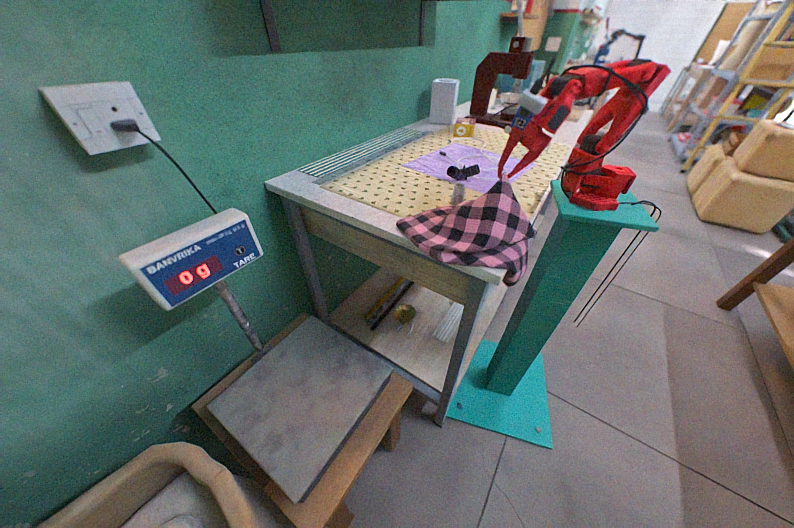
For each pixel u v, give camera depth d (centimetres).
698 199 236.4
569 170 54.2
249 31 56.4
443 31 113.1
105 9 40.3
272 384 63.8
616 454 98.1
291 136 73.3
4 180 38.6
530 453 97.8
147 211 53.4
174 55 48.4
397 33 91.7
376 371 66.8
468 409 107.5
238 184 66.3
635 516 85.5
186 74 50.7
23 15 35.2
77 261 47.9
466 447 98.8
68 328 50.2
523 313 80.5
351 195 66.3
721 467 95.8
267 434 56.0
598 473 93.7
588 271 64.7
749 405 112.2
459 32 123.7
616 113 47.1
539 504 87.2
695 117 438.6
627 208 56.1
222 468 48.1
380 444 98.9
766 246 199.0
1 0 33.6
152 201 53.5
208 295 70.5
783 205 193.1
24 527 56.0
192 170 57.2
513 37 101.4
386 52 90.7
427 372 99.5
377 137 102.6
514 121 44.5
